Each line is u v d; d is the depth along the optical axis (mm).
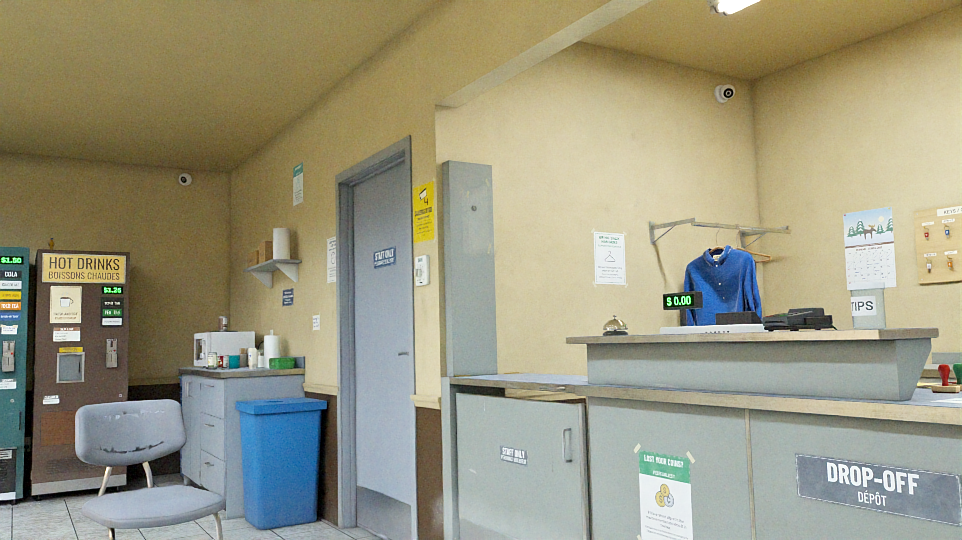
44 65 4254
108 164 6480
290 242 5432
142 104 4981
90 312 5685
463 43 3371
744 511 2062
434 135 3585
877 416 1703
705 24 3928
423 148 3679
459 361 3458
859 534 1782
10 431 5287
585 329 3948
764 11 3787
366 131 4290
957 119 3771
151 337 6537
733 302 3978
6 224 6050
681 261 4364
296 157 5362
